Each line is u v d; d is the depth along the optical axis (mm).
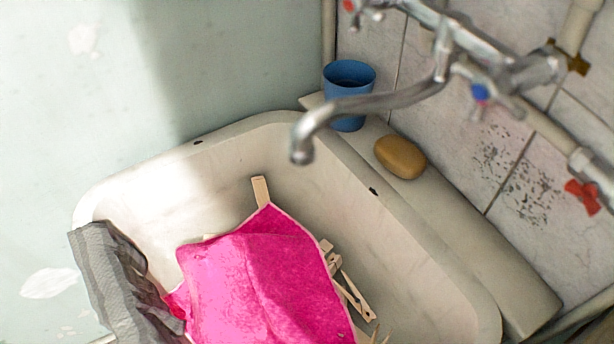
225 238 661
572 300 432
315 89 728
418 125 568
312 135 336
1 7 371
